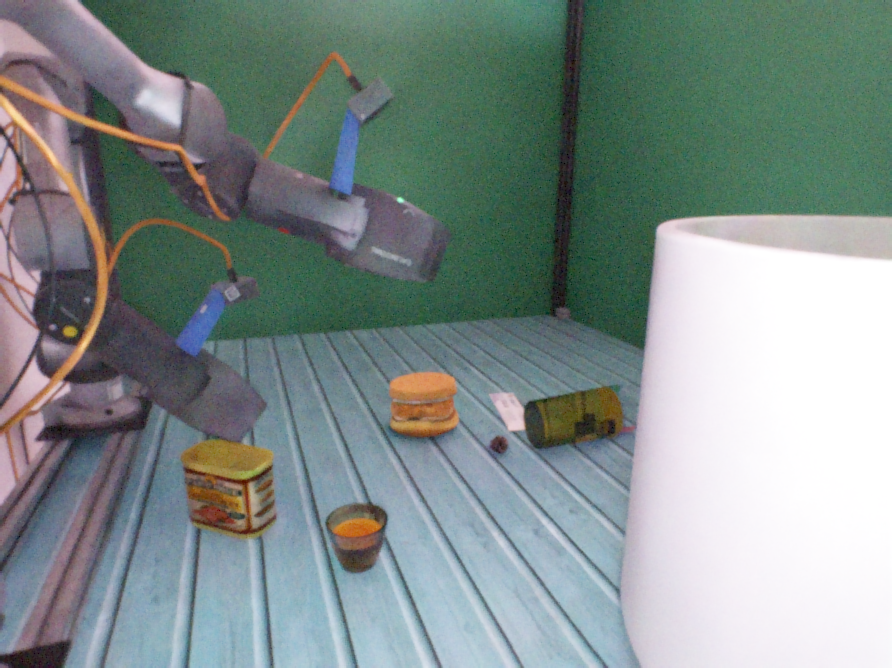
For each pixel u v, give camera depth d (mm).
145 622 515
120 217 1248
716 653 298
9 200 577
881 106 815
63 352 797
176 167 544
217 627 511
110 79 446
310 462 805
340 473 776
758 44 993
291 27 1270
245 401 708
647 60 1256
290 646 491
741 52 1027
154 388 672
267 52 1266
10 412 1227
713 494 290
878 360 218
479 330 1504
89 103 1155
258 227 1349
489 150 1495
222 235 1327
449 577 578
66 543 574
